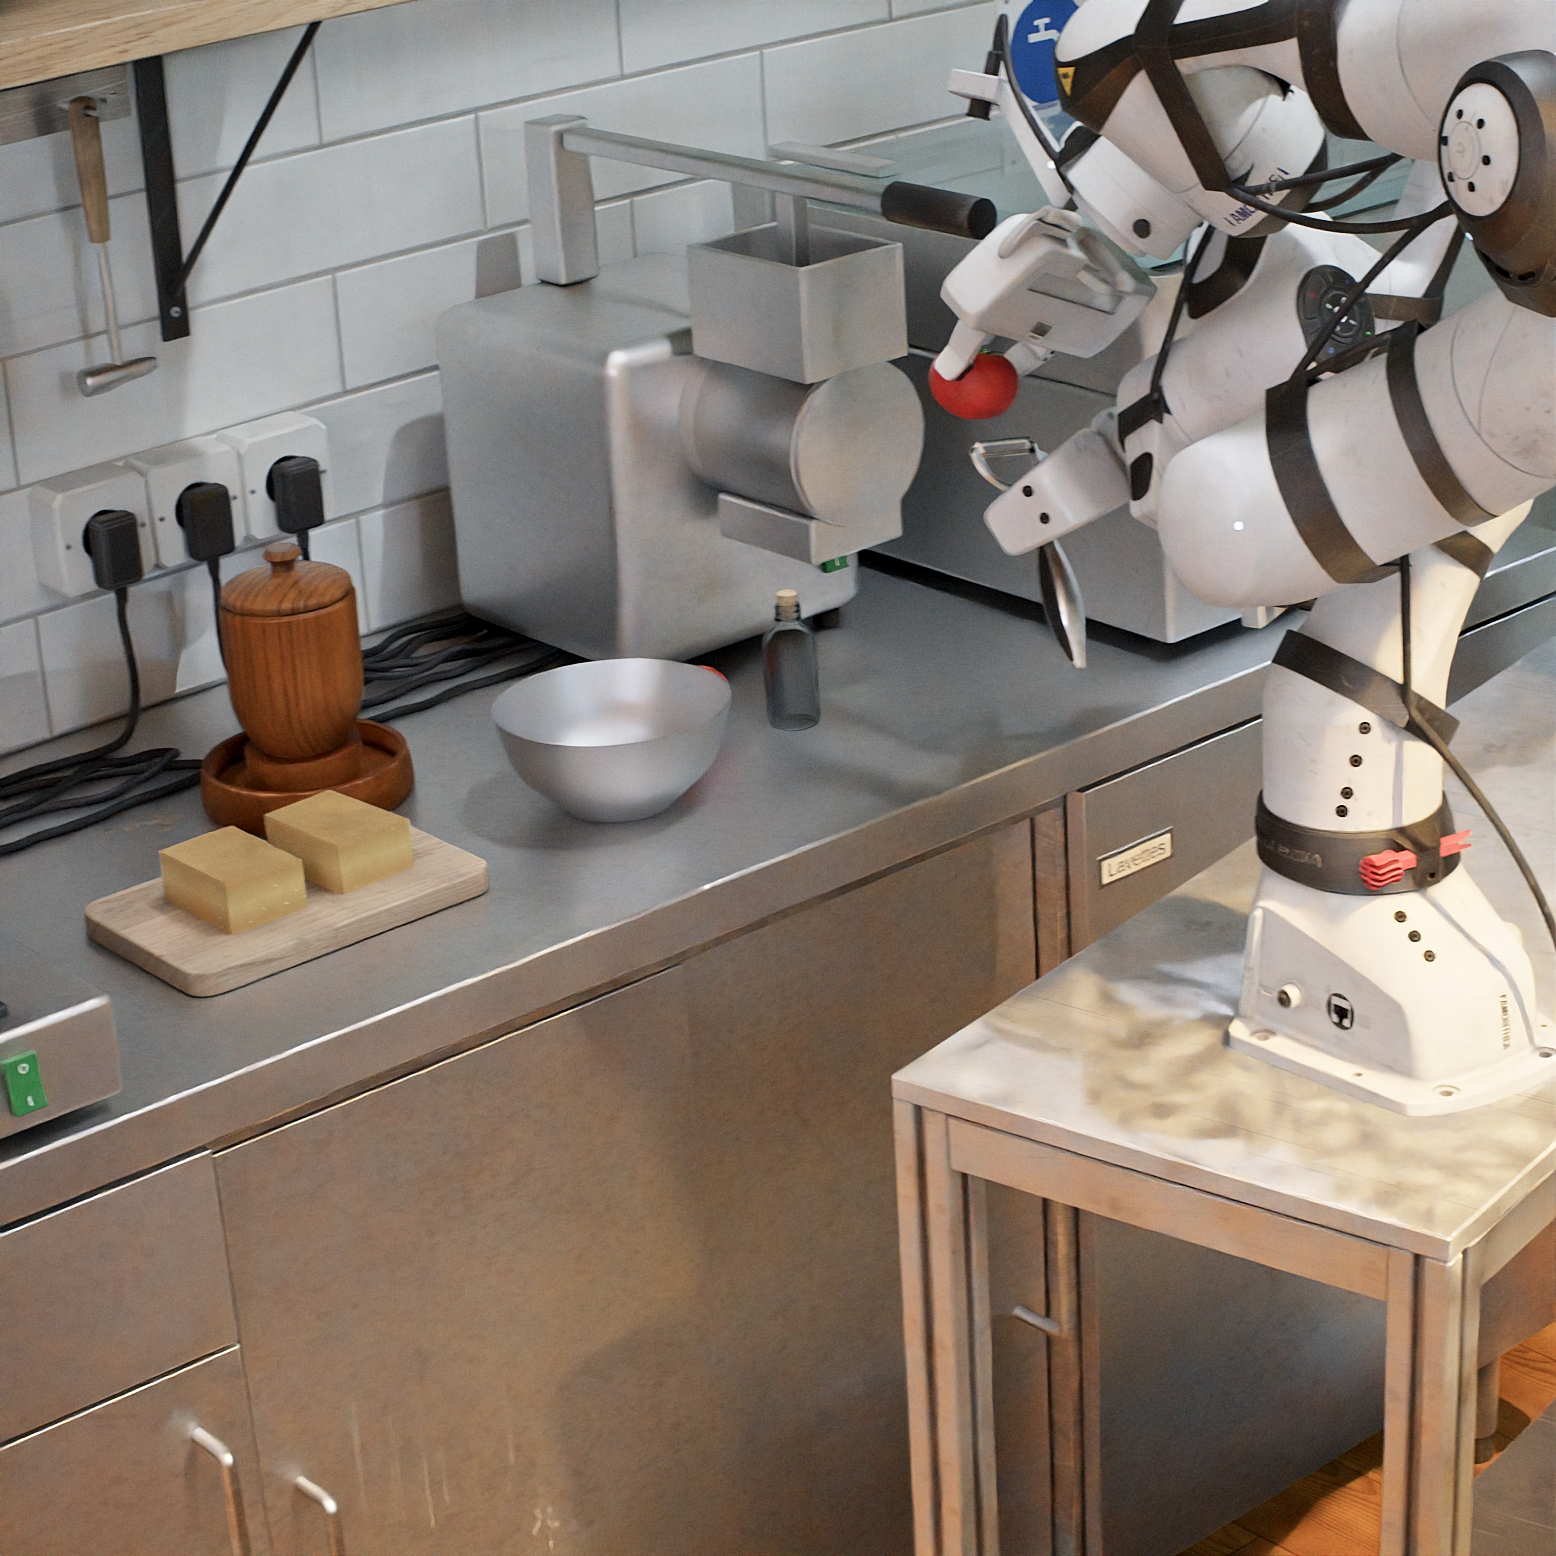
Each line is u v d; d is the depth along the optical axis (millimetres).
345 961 2329
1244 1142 2076
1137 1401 2852
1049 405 2761
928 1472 2280
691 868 2436
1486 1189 2003
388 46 2784
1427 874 2126
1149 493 2354
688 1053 2465
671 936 2397
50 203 2621
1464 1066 2109
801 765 2596
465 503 2841
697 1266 2521
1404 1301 1989
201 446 2733
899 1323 2707
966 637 2824
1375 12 1960
